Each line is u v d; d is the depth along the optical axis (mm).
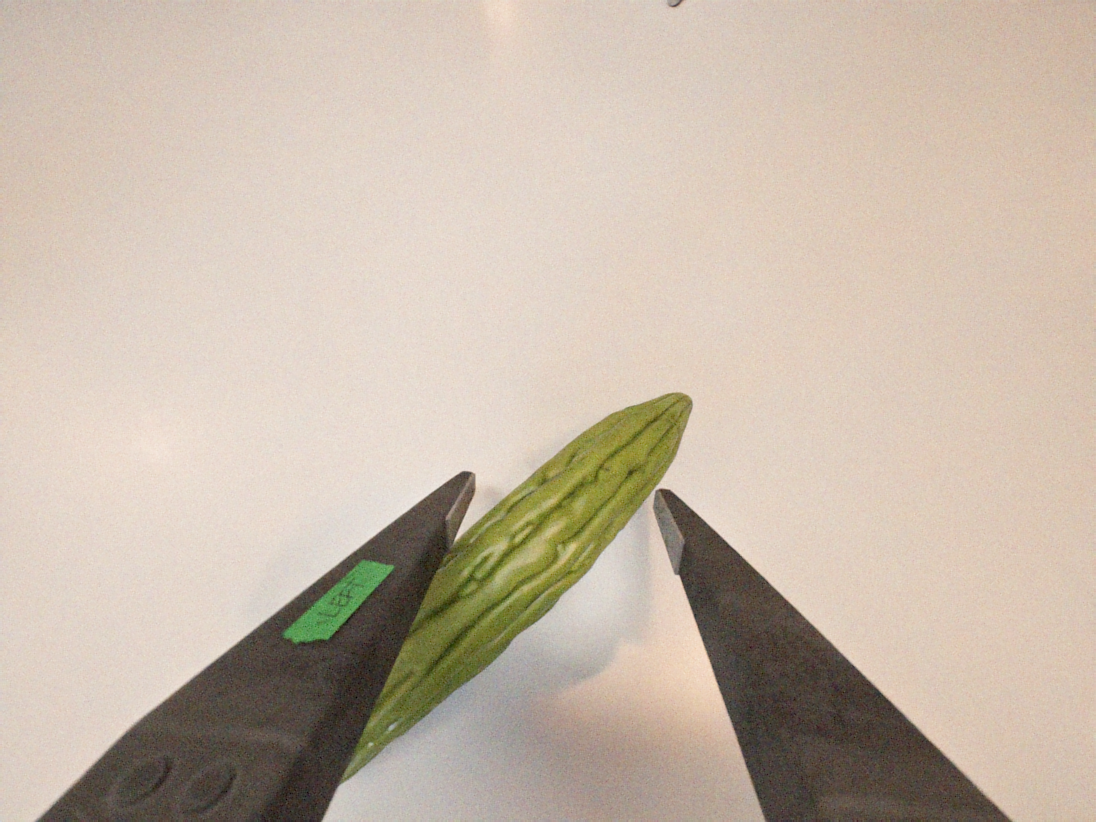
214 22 285
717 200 210
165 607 151
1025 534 148
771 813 59
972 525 150
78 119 254
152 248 214
